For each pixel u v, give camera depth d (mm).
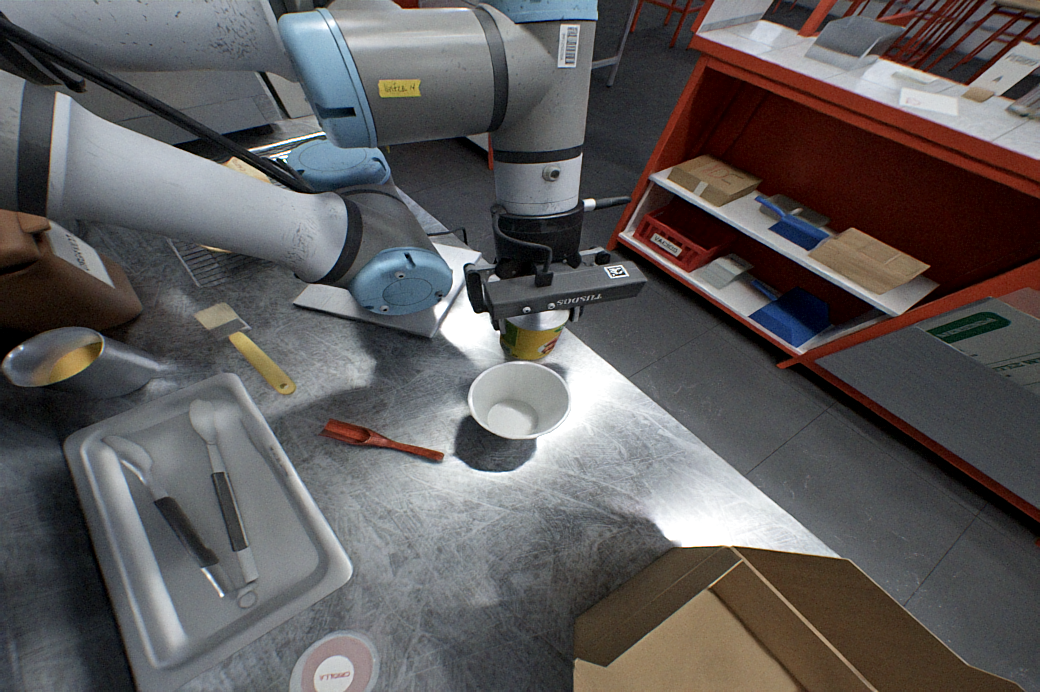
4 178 145
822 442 1311
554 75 185
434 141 2259
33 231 344
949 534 1163
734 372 1453
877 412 1270
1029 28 1968
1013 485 1070
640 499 370
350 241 245
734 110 1232
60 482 345
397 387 425
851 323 1263
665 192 1509
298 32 145
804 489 1219
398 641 302
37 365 374
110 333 447
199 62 200
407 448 368
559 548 344
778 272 1488
